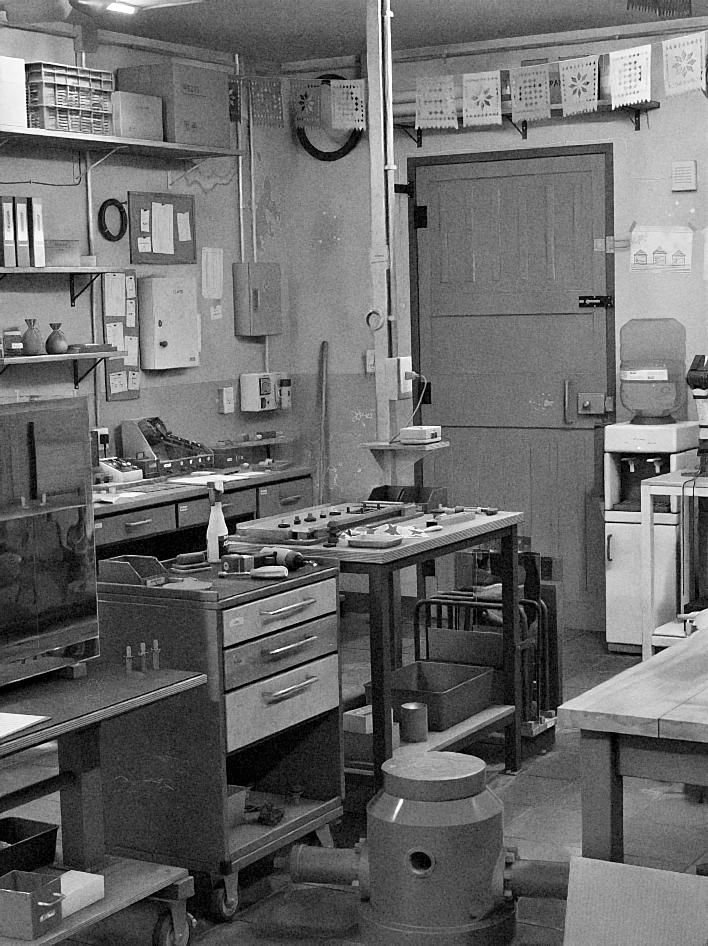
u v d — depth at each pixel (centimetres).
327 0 638.2
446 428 782.7
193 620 405.2
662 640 637.1
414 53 769.5
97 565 694.1
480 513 528.9
